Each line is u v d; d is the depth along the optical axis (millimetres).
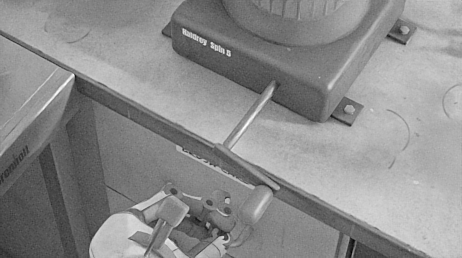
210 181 1267
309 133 1181
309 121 1192
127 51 1255
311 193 1130
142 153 1319
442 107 1208
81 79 1230
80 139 1443
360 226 1106
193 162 1256
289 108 1193
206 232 839
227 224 824
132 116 1223
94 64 1241
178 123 1187
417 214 1114
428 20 1297
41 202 1727
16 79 1225
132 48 1258
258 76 1179
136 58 1248
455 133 1184
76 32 1274
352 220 1108
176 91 1217
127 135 1307
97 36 1270
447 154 1165
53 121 1233
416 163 1157
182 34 1206
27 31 1275
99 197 1558
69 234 1516
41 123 1207
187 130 1181
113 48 1258
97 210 1602
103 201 1561
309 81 1136
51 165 1358
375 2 1211
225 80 1228
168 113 1196
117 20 1287
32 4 1304
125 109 1221
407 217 1111
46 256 1932
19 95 1210
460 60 1255
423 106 1209
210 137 1175
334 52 1160
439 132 1184
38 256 1963
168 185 821
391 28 1277
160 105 1203
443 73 1241
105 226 764
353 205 1120
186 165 1273
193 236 847
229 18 1190
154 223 817
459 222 1108
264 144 1170
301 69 1143
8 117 1189
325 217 1135
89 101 1339
